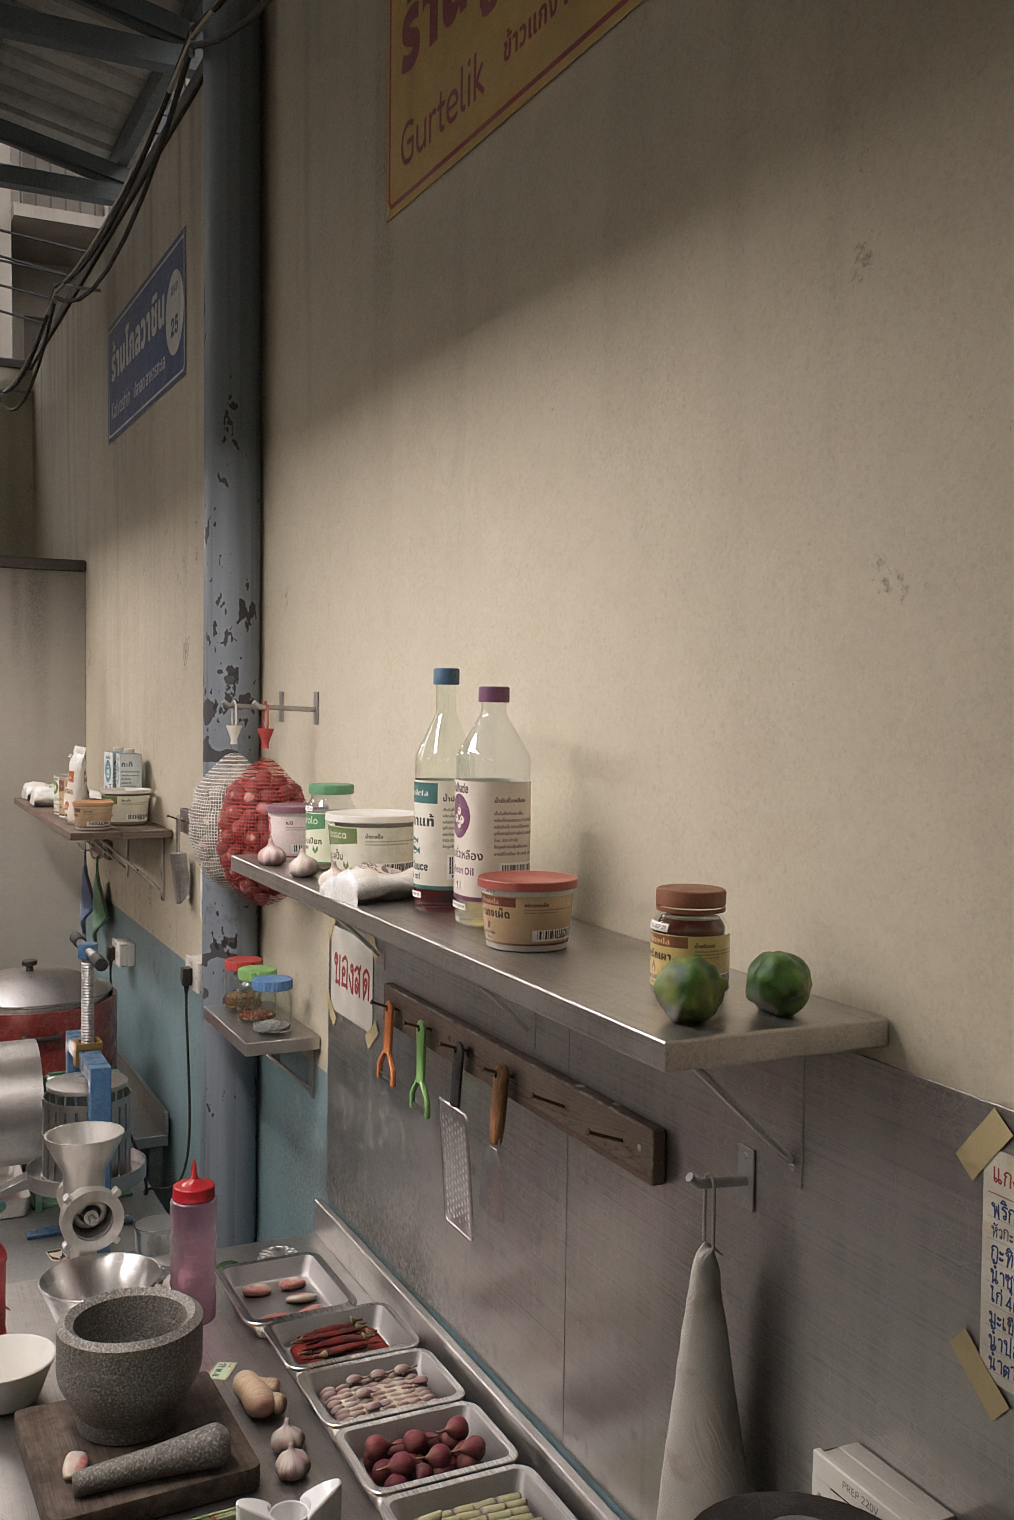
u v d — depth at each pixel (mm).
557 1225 1671
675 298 1426
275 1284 2239
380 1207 2223
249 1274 2238
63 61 5669
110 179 6302
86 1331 1797
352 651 2337
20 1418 1777
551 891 1390
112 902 4439
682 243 1414
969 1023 1061
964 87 1062
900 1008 1130
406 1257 2121
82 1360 1686
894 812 1134
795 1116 1248
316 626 2514
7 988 3592
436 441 2000
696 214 1391
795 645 1250
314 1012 2540
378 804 2229
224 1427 1677
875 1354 1158
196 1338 1750
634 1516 1514
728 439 1342
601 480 1567
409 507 2097
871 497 1157
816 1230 1226
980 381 1047
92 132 6267
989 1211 1040
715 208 1361
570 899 1419
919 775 1108
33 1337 1938
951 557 1075
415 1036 2034
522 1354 1760
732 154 1335
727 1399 1289
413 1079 2091
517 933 1396
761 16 1293
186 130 3401
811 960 1233
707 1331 1288
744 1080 1321
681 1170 1422
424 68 2023
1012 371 1019
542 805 1705
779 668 1271
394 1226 2167
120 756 3835
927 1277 1102
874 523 1154
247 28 2728
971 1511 1063
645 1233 1487
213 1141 2821
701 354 1384
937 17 1088
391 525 2167
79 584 4857
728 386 1342
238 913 2802
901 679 1126
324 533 2468
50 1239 2930
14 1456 1745
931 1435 1100
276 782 2473
